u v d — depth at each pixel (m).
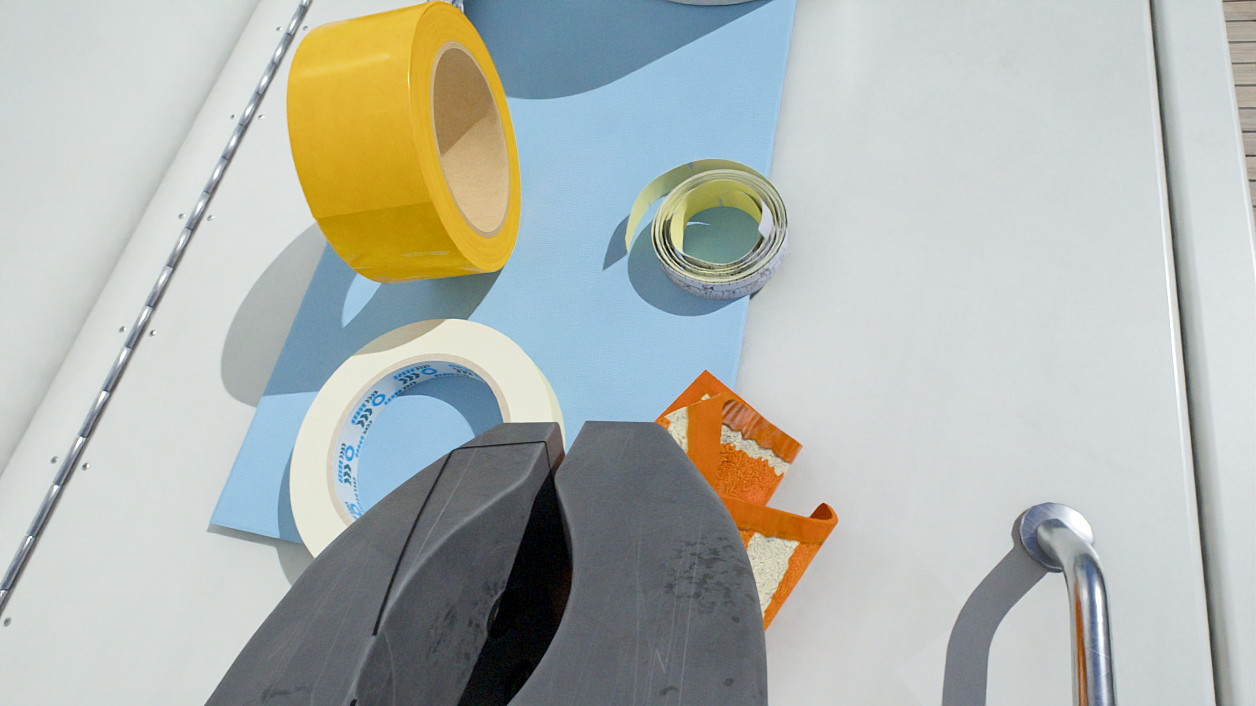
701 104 0.354
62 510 0.348
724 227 0.321
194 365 0.368
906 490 0.263
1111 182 0.294
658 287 0.316
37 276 0.378
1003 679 0.232
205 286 0.390
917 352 0.283
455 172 0.344
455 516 0.108
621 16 0.394
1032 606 0.238
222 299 0.383
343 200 0.262
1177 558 0.235
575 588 0.091
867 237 0.309
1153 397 0.257
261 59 0.464
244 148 0.431
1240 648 0.221
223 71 0.468
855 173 0.324
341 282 0.360
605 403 0.299
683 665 0.079
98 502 0.345
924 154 0.320
